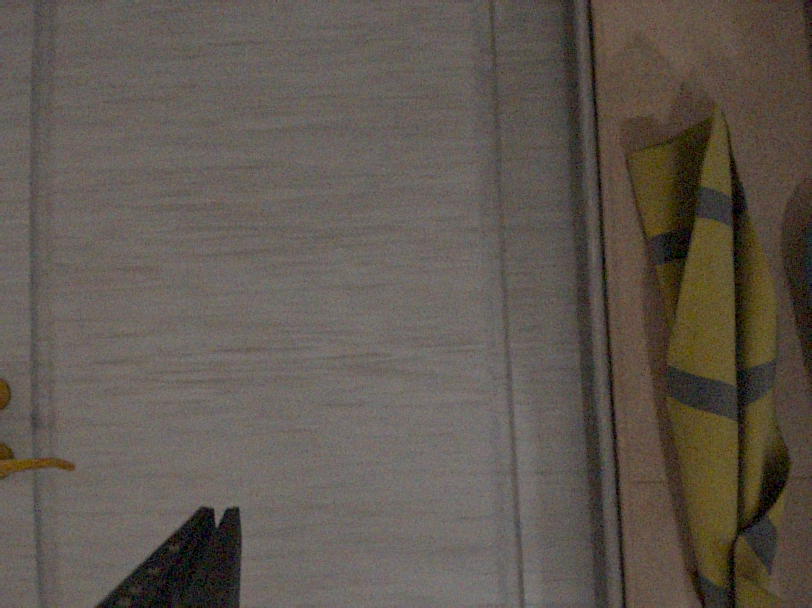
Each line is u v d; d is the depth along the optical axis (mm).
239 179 961
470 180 954
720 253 735
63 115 971
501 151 955
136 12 979
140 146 966
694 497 724
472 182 954
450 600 918
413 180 956
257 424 938
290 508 930
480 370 937
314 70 969
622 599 833
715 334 722
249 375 943
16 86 974
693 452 723
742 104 816
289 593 922
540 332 937
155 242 957
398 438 933
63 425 943
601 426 857
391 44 969
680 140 804
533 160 952
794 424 786
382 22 971
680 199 793
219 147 964
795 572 775
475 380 936
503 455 936
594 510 920
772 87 811
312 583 923
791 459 784
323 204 956
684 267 734
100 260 957
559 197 948
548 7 966
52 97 976
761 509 744
